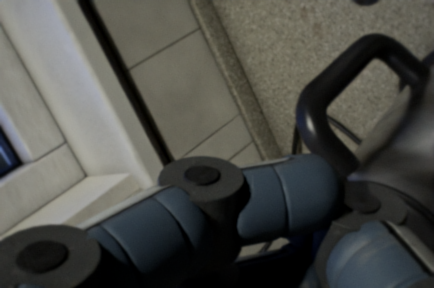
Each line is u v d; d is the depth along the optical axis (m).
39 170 0.717
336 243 0.122
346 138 0.740
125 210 0.104
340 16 0.660
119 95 0.655
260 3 0.721
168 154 0.713
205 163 0.119
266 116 0.810
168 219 0.104
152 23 0.715
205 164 0.119
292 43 0.720
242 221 0.113
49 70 0.687
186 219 0.105
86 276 0.089
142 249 0.099
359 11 0.642
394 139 0.481
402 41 0.627
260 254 0.133
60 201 0.707
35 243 0.095
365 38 0.541
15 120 0.703
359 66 0.521
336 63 0.512
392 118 0.516
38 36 0.666
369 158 0.476
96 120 0.676
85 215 0.645
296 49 0.721
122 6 0.690
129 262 0.097
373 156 0.475
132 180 0.686
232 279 0.124
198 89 0.751
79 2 0.663
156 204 0.105
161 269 0.101
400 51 0.555
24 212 0.701
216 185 0.112
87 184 0.724
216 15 0.772
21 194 0.700
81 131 0.710
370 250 0.114
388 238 0.114
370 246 0.114
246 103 0.792
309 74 0.727
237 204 0.112
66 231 0.098
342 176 0.476
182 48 0.740
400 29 0.622
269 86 0.779
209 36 0.762
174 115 0.723
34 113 0.719
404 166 0.453
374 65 0.663
